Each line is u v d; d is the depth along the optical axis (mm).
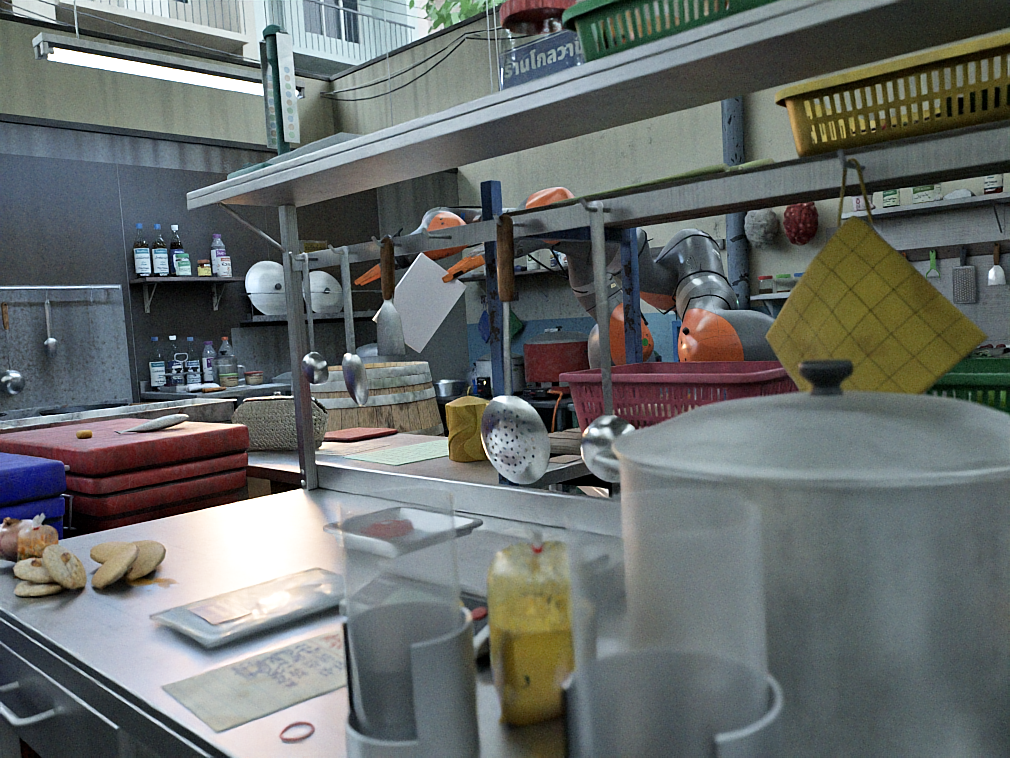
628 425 1065
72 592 1047
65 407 4229
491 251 1369
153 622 916
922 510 483
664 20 832
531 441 1139
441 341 6079
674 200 1011
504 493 1290
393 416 3412
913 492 482
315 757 604
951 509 483
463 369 5965
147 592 1028
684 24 819
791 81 930
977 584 489
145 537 1320
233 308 4913
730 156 4542
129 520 1759
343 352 5464
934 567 485
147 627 901
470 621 589
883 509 485
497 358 1384
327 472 1619
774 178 922
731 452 545
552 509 1224
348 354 1446
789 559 505
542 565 866
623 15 861
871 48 826
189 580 1069
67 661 851
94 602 1001
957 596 487
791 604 508
